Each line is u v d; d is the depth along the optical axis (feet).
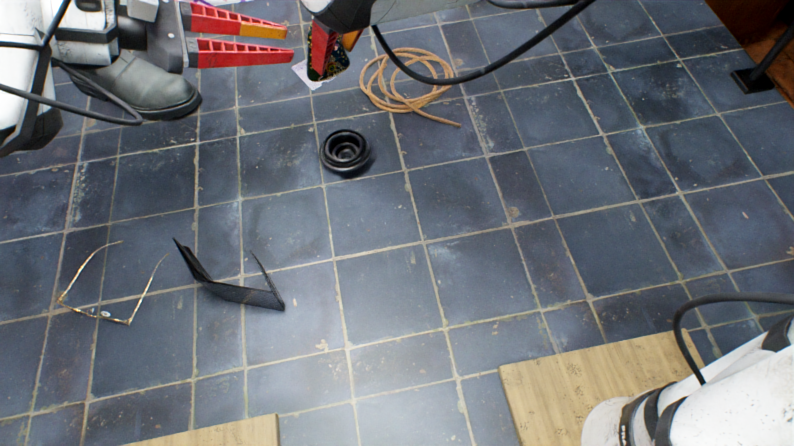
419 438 2.259
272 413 2.288
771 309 2.503
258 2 3.930
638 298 2.559
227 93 3.430
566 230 2.778
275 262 2.747
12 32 1.395
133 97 3.201
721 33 3.538
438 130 3.187
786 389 0.979
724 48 3.460
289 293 2.649
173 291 2.682
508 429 2.264
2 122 1.409
